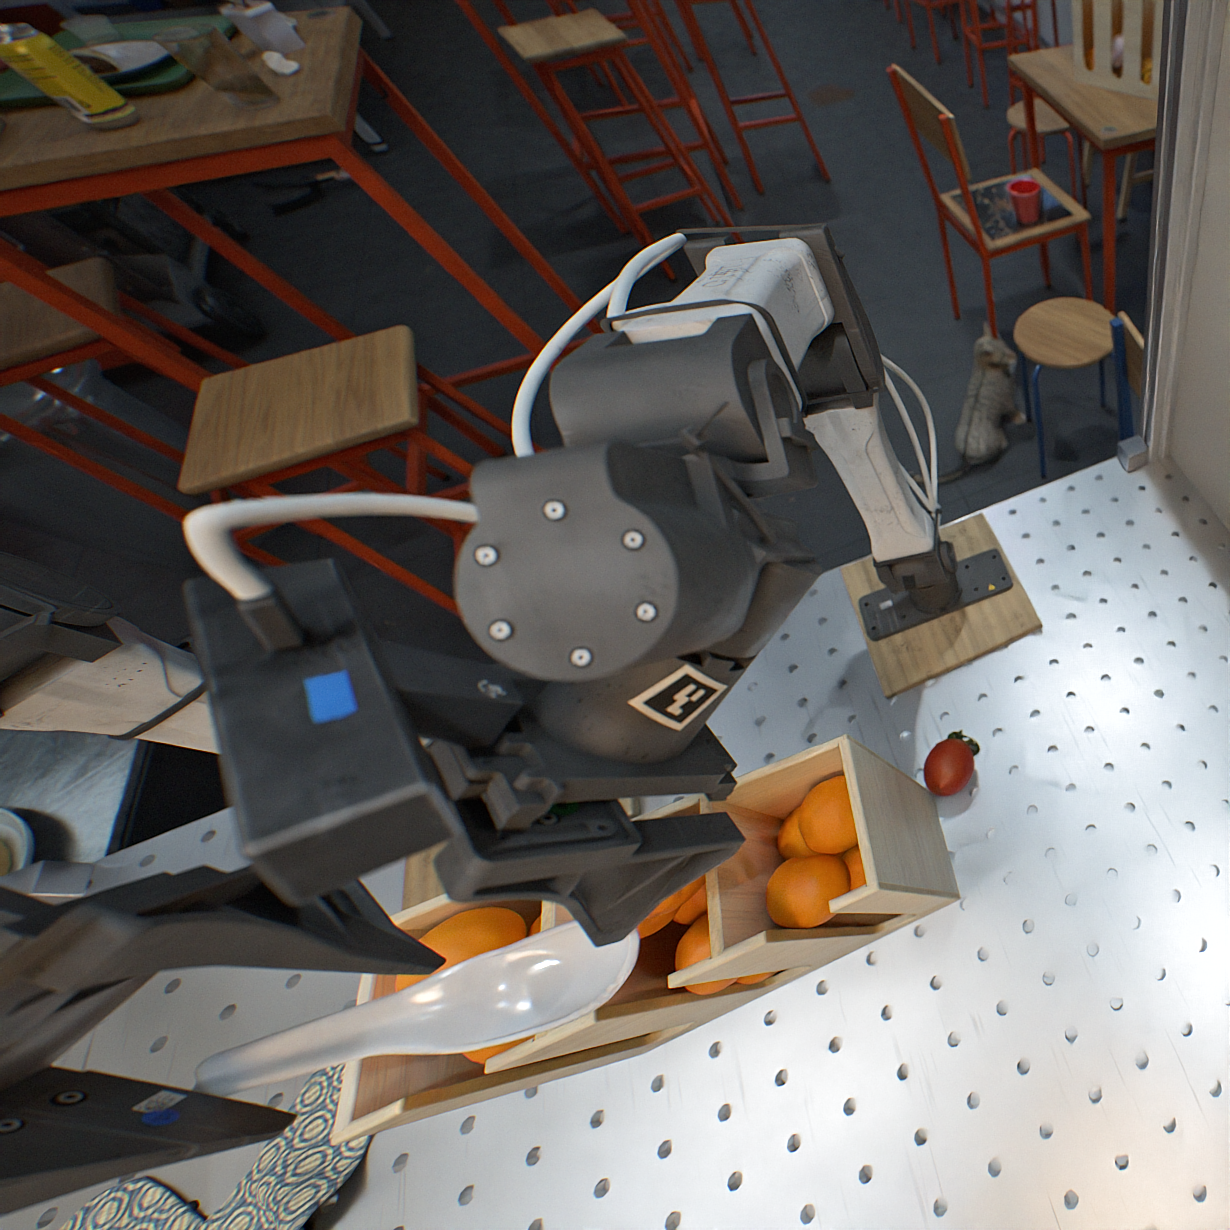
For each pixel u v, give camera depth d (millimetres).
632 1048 491
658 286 2458
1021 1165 505
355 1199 485
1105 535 857
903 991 567
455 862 186
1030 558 833
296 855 140
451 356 2202
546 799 202
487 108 3284
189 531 150
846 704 715
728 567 200
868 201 2854
